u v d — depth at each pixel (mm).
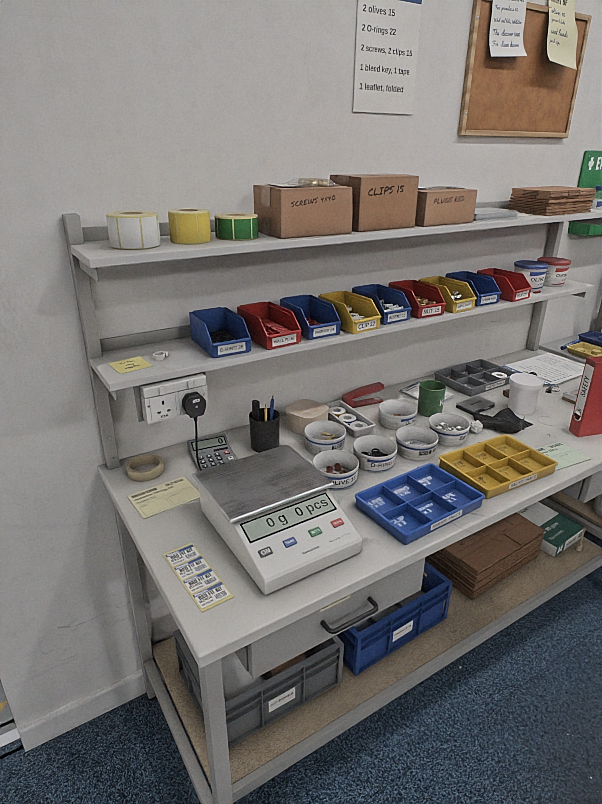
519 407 1714
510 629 2065
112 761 1610
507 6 1568
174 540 1157
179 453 1481
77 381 1319
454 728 1712
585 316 2446
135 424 1445
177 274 1355
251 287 1480
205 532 1182
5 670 1509
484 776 1583
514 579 2017
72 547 1479
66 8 1042
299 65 1326
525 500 1308
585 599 2206
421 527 1155
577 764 1616
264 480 1181
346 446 1525
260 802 1514
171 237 1192
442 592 1768
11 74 1034
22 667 1535
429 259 1799
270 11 1244
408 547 1145
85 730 1694
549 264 1931
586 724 1729
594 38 1832
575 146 1983
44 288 1203
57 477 1382
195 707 1547
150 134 1204
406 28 1439
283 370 1643
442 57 1537
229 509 1086
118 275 1279
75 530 1465
